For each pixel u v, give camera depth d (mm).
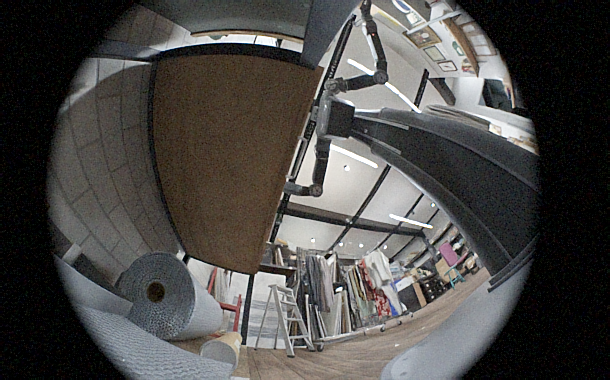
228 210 464
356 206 3555
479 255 76
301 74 239
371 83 531
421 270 2702
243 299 1676
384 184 3158
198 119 283
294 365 471
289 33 256
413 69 1427
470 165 115
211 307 305
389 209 3680
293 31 241
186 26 140
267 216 480
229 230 528
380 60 398
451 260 1546
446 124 162
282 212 3153
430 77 1272
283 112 293
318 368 389
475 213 102
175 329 122
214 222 503
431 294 1636
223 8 110
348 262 5051
